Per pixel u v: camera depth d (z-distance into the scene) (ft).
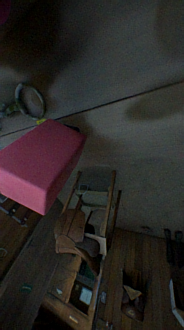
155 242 7.752
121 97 0.648
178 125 0.644
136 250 7.781
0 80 0.832
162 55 0.495
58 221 4.461
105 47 0.537
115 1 0.444
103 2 0.455
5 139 1.295
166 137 0.707
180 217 5.755
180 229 6.438
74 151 0.555
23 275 6.646
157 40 0.472
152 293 6.198
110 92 0.650
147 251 7.547
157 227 7.127
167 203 5.403
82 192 5.180
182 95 0.557
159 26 0.448
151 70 0.536
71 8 0.494
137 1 0.428
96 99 0.699
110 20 0.479
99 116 0.762
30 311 6.885
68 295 18.859
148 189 5.217
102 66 0.586
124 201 6.479
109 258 7.964
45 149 0.510
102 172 5.506
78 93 0.711
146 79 0.563
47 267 8.116
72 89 0.708
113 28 0.491
